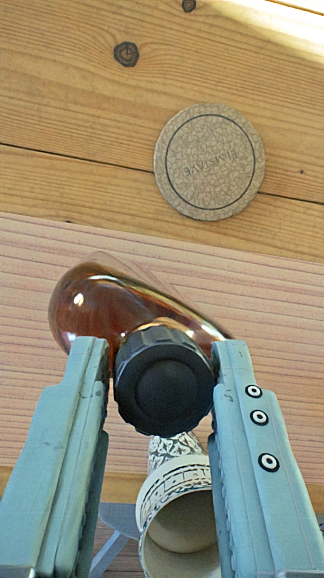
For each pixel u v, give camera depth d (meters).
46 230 0.305
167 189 0.309
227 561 0.090
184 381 0.112
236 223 0.327
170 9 0.296
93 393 0.105
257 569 0.070
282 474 0.085
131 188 0.311
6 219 0.300
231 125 0.309
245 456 0.089
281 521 0.076
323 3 0.312
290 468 0.086
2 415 0.321
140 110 0.303
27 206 0.301
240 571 0.071
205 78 0.307
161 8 0.295
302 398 0.358
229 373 0.112
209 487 0.234
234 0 0.302
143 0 0.293
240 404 0.102
